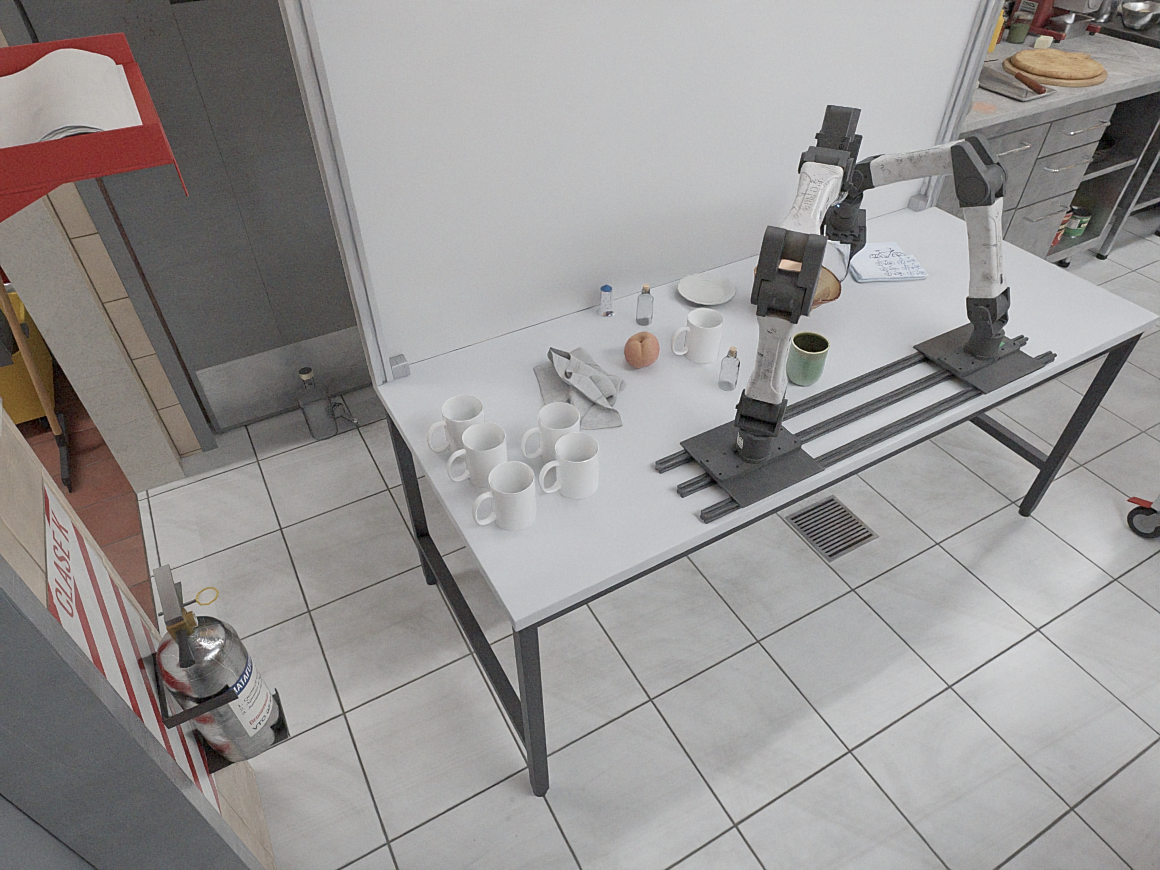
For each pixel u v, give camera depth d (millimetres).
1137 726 1820
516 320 1768
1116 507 2347
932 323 1805
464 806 1686
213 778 1339
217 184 2117
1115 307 1856
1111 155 3085
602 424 1533
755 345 1740
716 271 1988
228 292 2316
